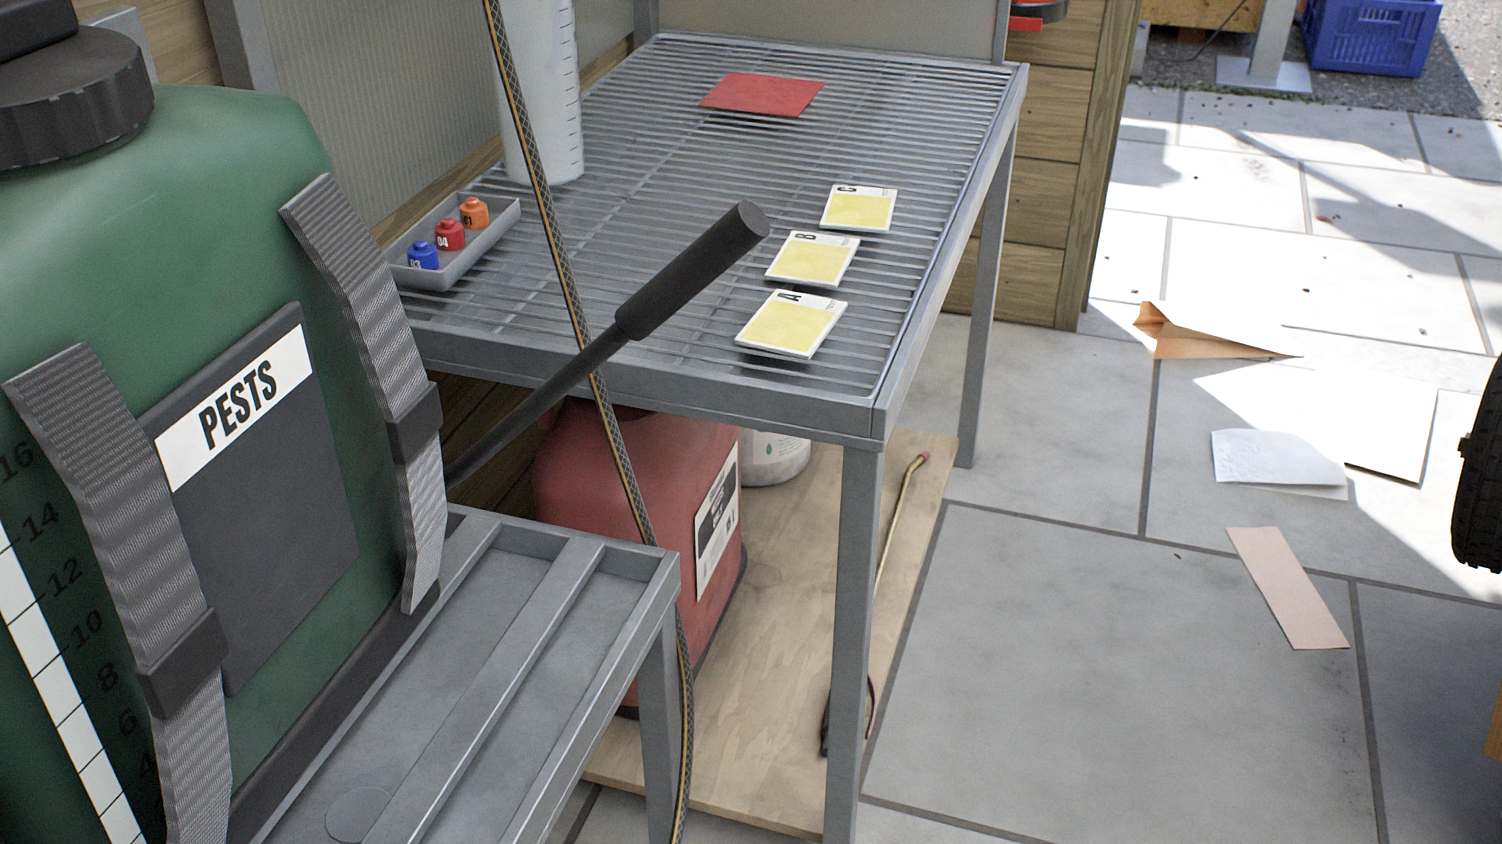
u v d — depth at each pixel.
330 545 0.794
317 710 0.840
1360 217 2.793
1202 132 3.222
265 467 0.715
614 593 1.049
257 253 0.687
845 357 1.082
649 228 1.236
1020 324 2.389
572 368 0.874
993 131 1.440
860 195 1.288
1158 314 2.361
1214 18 3.741
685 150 1.474
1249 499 1.935
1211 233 2.723
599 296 1.174
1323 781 1.481
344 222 0.732
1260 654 1.655
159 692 0.611
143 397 0.623
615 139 1.503
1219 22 3.742
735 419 1.010
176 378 0.643
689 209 1.336
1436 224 2.763
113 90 0.592
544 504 1.308
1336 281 2.537
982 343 1.864
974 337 1.862
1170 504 1.924
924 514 1.803
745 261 1.234
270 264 0.700
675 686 1.120
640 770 1.414
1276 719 1.561
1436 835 1.417
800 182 1.328
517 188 1.314
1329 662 1.643
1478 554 1.260
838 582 1.081
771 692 1.514
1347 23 3.533
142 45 0.878
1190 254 2.638
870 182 1.397
